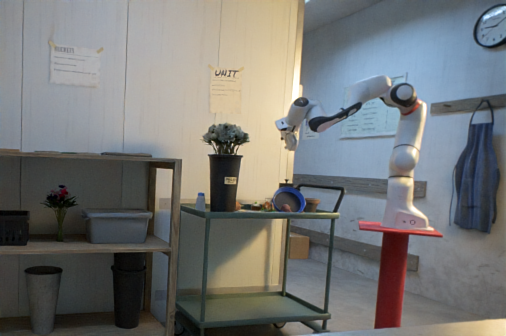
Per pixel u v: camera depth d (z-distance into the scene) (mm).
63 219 2311
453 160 3552
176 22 2630
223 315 2506
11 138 2442
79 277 2625
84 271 2630
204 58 2700
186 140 2722
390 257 2206
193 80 2695
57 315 2583
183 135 2713
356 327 2976
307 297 3627
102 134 2577
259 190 2895
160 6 2594
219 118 2767
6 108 2420
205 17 2676
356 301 3569
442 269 3630
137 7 2558
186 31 2652
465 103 3444
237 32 2742
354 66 4598
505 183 3175
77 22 2476
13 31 2390
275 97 2858
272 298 2868
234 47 2746
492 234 3256
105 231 2302
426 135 3787
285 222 2970
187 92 2693
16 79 2419
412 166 2089
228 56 2742
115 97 2576
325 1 4330
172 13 2618
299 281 4131
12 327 2374
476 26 3349
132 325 2420
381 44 4264
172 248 2274
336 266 4815
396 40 4097
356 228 4543
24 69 2425
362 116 4472
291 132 2374
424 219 2137
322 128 2215
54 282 2261
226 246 2870
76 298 2633
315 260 5113
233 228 2871
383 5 4247
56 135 2507
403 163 2093
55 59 2461
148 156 2312
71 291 2621
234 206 2479
